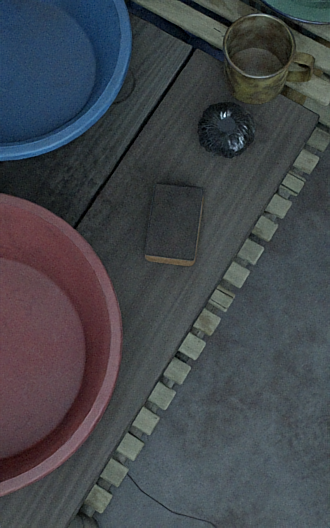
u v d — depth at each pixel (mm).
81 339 1158
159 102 1260
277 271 2011
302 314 1986
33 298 1172
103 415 1137
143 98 1246
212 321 1750
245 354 1964
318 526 1873
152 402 1716
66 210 1206
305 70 1255
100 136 1232
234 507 1884
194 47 1526
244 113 1205
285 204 1809
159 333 1163
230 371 1955
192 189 1177
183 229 1163
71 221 1202
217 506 1884
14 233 1130
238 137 1194
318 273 2009
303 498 1887
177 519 1878
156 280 1181
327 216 2042
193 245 1158
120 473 1679
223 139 1192
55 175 1218
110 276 1182
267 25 1203
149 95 1247
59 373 1147
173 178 1216
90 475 1119
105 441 1129
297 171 1842
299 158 1834
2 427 1130
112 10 1172
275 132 1232
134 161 1223
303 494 1889
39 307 1169
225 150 1195
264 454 1911
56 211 1205
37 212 1089
